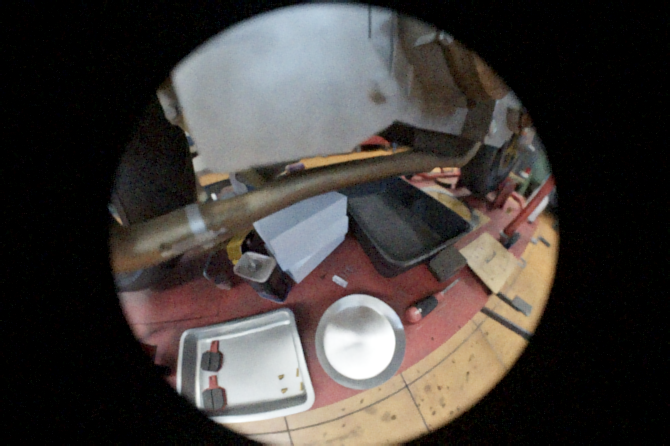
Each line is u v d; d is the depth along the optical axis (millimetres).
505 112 130
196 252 369
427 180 731
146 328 175
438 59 80
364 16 69
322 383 165
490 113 134
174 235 95
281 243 219
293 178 164
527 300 332
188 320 217
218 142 69
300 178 166
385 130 255
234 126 67
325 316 223
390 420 193
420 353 186
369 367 172
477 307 225
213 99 53
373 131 97
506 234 322
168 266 205
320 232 284
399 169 221
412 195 468
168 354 154
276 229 219
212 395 121
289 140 85
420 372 273
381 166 204
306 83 65
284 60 53
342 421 202
